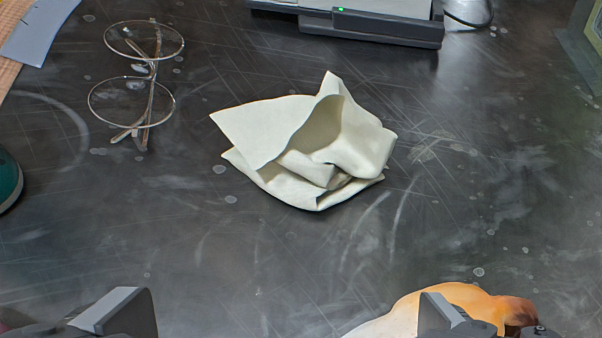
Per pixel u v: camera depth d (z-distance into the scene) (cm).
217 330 29.0
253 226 32.6
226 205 32.6
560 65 50.9
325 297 31.9
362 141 33.4
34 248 27.9
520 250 38.6
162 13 38.0
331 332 31.1
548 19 54.0
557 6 55.7
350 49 42.6
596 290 39.2
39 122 31.2
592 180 44.7
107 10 36.6
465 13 49.9
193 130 34.4
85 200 29.9
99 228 29.5
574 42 53.6
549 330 13.8
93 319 10.5
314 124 33.3
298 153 31.5
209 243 31.1
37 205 29.0
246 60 38.5
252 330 29.6
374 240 34.9
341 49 42.2
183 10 38.8
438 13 43.2
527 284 37.4
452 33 47.8
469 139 42.2
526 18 52.8
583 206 42.9
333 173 33.4
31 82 32.2
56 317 26.7
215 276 30.3
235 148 34.4
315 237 33.6
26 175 29.5
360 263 33.8
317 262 32.9
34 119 31.2
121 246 29.4
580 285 38.9
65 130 31.5
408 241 35.8
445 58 45.9
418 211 37.2
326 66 40.8
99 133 32.1
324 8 40.8
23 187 29.2
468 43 47.9
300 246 33.0
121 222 30.0
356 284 33.0
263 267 31.5
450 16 47.5
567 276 38.9
